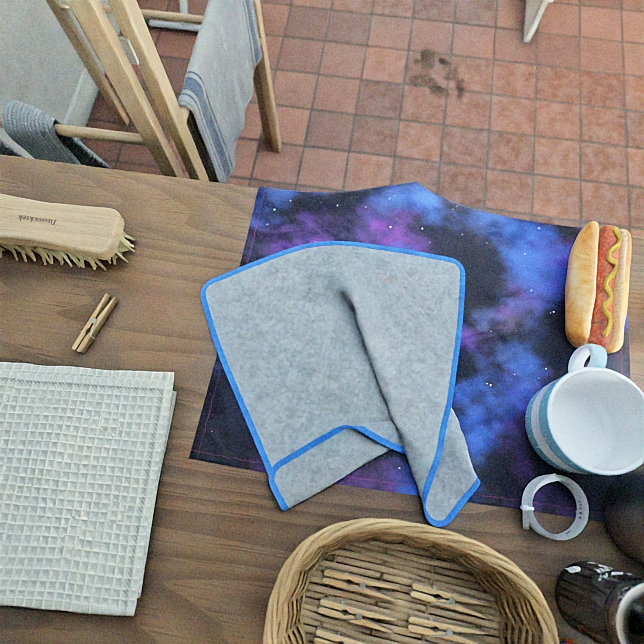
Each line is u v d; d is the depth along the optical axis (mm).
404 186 621
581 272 543
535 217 1648
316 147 1742
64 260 600
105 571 475
